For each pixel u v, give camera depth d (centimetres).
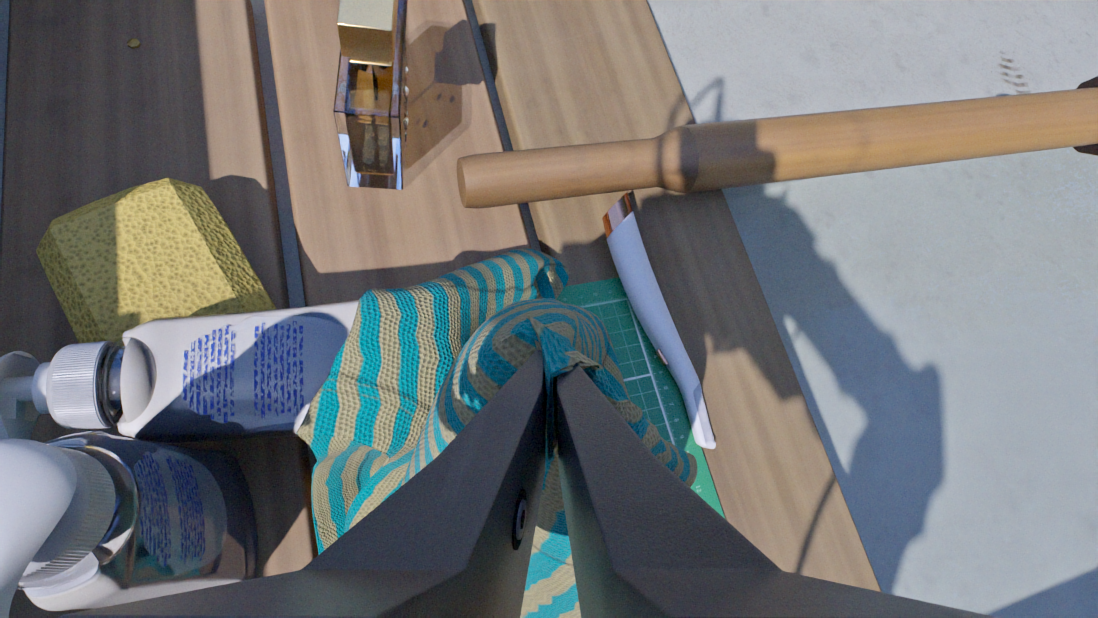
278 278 35.6
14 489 14.4
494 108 45.5
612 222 38.6
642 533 6.5
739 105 62.5
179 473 24.1
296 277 37.9
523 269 34.4
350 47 30.8
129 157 36.3
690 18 64.9
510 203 38.1
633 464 7.8
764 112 62.8
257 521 30.6
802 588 5.0
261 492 31.1
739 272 41.7
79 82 37.5
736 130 40.6
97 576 17.8
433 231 38.4
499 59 44.7
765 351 39.8
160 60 39.1
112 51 38.7
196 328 25.9
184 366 25.3
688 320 39.5
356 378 25.2
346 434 24.7
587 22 47.6
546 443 11.3
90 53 38.4
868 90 67.0
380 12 30.1
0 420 23.1
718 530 6.6
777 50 66.6
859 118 43.2
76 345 24.9
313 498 29.1
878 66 68.8
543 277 37.6
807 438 38.1
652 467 7.7
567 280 38.4
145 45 39.3
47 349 31.6
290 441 32.3
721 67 64.0
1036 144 48.6
